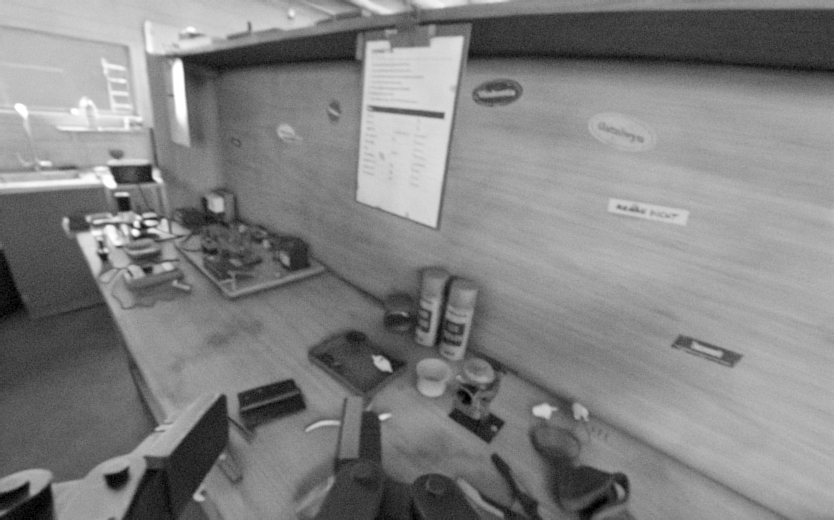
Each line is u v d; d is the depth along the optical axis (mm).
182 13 2401
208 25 2565
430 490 76
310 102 1059
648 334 614
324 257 1222
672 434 626
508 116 678
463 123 745
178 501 85
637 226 582
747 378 528
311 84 1035
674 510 532
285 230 1355
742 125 457
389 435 614
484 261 804
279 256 1119
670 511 530
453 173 795
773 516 533
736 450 561
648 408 645
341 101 969
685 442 614
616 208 596
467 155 760
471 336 886
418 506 73
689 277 550
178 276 1013
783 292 473
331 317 951
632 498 547
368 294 1106
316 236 1221
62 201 1878
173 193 1481
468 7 463
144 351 708
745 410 539
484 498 504
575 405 711
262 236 1317
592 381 707
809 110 408
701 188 509
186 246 1184
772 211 460
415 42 511
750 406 533
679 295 566
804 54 358
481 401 553
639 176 560
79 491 64
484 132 720
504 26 480
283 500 475
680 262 553
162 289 951
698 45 407
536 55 613
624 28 404
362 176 666
